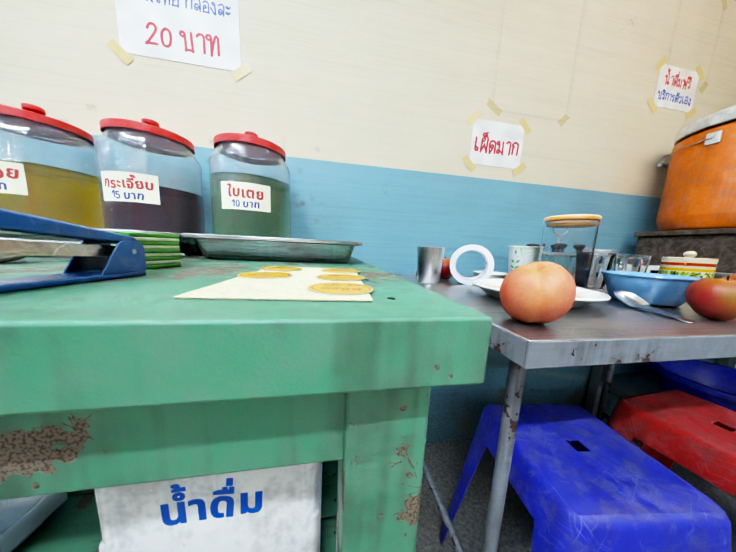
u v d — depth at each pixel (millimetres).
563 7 805
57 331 72
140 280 146
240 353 83
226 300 107
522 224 913
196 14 634
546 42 814
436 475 857
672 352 272
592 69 860
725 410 584
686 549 331
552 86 844
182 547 316
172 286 132
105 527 298
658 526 329
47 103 611
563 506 346
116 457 117
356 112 744
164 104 654
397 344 93
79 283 128
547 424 507
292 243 346
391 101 757
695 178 794
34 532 424
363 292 130
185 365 80
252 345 83
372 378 94
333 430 136
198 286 135
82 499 481
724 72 964
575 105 872
